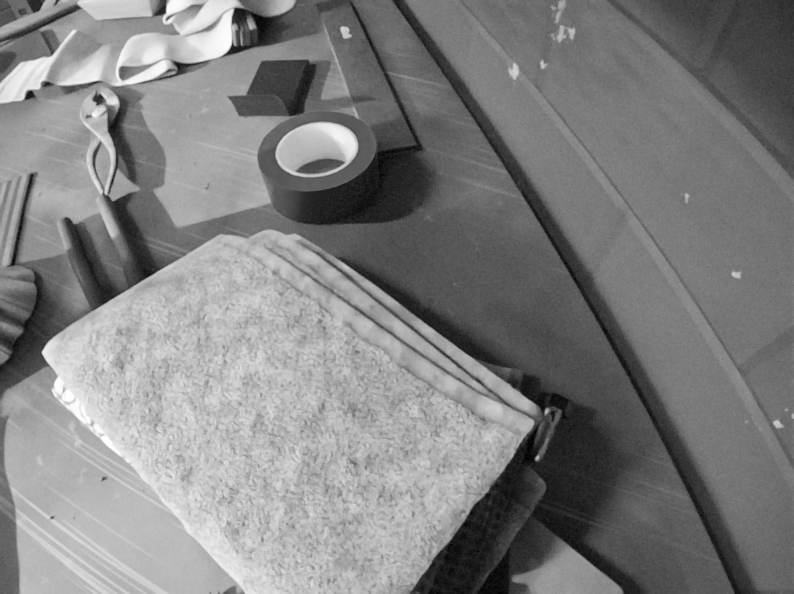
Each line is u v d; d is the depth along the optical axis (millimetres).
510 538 217
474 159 388
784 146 172
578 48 288
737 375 239
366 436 215
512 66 382
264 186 371
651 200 269
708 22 186
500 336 305
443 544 184
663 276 278
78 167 389
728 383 245
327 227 350
